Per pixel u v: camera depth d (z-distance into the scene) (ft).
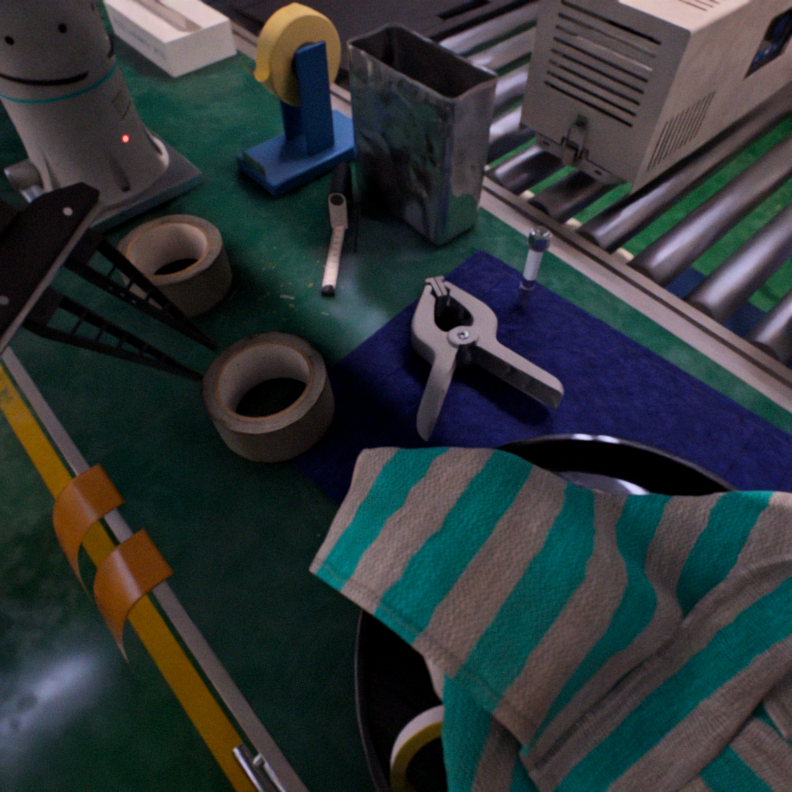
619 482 1.513
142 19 2.785
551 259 2.070
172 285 1.776
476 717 0.863
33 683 3.522
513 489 1.013
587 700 0.962
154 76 2.790
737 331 3.321
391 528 0.973
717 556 1.119
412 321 1.761
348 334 1.869
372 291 1.977
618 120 2.069
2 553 3.984
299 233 2.142
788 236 2.212
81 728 3.388
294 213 2.206
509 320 1.889
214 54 2.842
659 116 1.897
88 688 3.511
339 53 2.130
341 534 1.025
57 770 3.265
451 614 0.890
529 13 3.317
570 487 1.120
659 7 1.762
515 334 1.856
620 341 1.842
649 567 1.125
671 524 1.161
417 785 1.149
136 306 1.449
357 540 0.994
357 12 3.173
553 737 0.950
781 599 1.042
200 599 1.397
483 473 1.025
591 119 2.094
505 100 2.834
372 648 1.291
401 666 1.270
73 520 1.534
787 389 1.815
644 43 1.799
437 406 1.638
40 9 1.652
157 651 3.636
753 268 2.108
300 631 1.357
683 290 3.503
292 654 1.328
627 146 2.047
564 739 0.956
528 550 0.943
